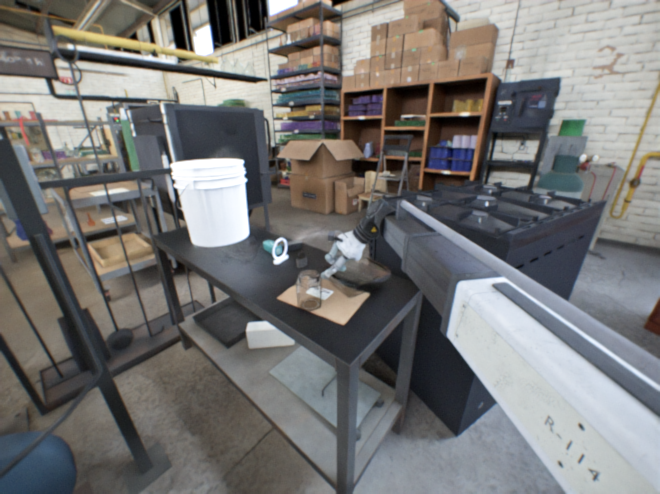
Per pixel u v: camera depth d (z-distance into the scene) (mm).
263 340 1332
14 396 1302
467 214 938
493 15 3215
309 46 4717
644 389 189
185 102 8687
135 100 4578
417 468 1023
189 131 2042
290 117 5084
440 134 3970
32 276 2418
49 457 749
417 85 3689
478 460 1044
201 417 1215
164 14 8052
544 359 222
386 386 1139
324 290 859
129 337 1540
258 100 6384
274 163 6277
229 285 898
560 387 207
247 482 985
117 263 2124
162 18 8541
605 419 176
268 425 1182
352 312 755
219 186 1110
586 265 2539
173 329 1711
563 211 1031
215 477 999
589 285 2212
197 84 7914
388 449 1088
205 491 959
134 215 2687
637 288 2159
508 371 259
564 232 973
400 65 3519
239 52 6313
